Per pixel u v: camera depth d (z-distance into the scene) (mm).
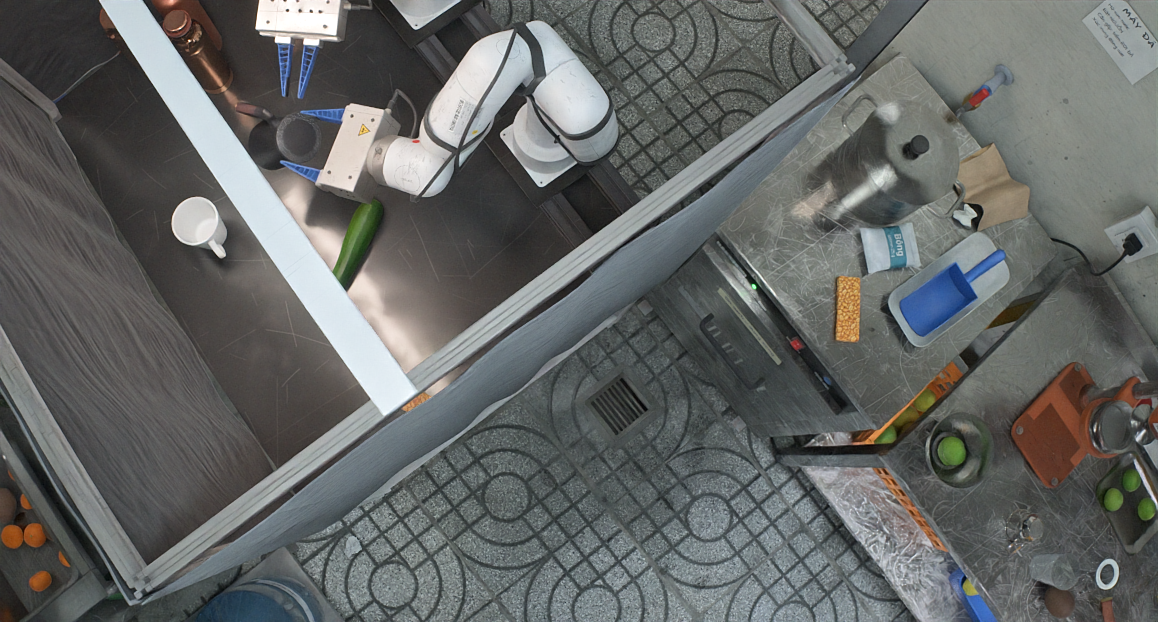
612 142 1333
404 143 1302
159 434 1135
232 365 1635
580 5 2657
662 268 1380
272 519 795
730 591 2420
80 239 1388
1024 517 1558
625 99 2615
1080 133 1469
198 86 800
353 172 1324
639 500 2455
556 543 2438
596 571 2427
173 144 1694
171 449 1144
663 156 2591
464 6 1686
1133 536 1592
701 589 2421
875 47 1873
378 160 1306
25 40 1491
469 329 786
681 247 1258
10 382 777
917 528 2257
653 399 2494
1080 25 1298
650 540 2439
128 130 1699
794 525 2445
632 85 2621
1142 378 1629
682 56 2636
